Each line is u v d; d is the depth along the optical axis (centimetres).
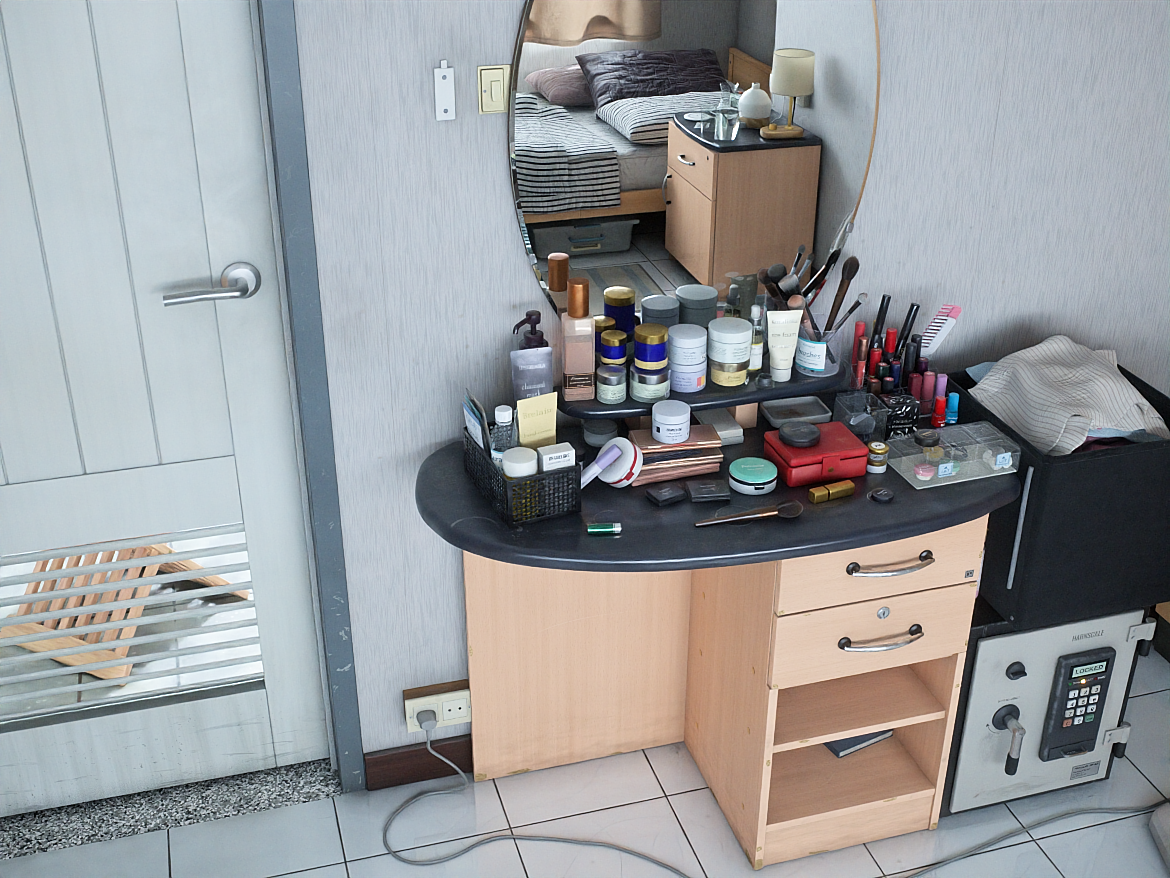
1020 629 229.5
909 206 235.0
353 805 253.7
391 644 244.9
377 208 208.2
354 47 196.5
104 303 212.1
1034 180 240.0
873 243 236.3
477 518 206.0
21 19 190.7
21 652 294.9
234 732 254.6
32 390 215.0
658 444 216.0
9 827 247.2
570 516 206.6
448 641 248.2
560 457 202.7
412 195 208.9
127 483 226.2
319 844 244.7
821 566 211.7
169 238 210.5
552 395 205.3
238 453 229.5
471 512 207.6
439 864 240.6
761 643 221.5
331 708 254.1
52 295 209.4
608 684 257.6
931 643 226.1
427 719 246.2
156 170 205.4
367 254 211.0
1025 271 248.2
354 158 203.7
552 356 228.2
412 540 236.5
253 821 249.8
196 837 246.0
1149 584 233.7
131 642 240.6
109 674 284.3
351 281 212.3
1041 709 242.8
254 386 224.9
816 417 233.0
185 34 197.4
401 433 226.6
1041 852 243.3
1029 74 230.2
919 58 223.0
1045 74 231.1
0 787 245.4
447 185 209.8
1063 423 218.9
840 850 243.9
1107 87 235.7
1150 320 261.9
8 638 232.8
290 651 250.1
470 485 214.9
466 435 213.7
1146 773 261.7
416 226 211.3
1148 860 241.4
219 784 257.9
